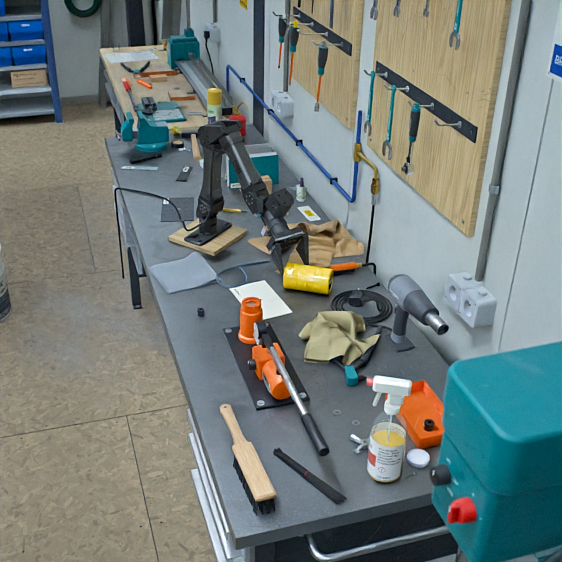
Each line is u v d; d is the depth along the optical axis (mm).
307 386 2002
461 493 1078
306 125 3080
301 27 2920
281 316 2279
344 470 1747
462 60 1854
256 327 2041
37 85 6069
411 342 2164
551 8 1535
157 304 2344
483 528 1037
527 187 1705
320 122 2920
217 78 4477
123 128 3332
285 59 3160
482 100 1796
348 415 1908
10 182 5195
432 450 1807
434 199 2094
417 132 2037
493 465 971
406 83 2146
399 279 2078
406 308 2033
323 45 2522
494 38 1711
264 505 1650
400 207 2350
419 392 1984
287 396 1927
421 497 1691
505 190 1790
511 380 1036
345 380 2027
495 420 966
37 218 4742
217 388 1987
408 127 2182
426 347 2160
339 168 2798
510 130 1736
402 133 2224
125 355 3565
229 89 4234
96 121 6250
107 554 2601
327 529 1709
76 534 2670
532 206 1697
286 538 1624
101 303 3937
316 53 2805
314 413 1912
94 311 3872
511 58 1692
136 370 3471
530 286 1748
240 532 1588
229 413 1804
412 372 2061
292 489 1694
